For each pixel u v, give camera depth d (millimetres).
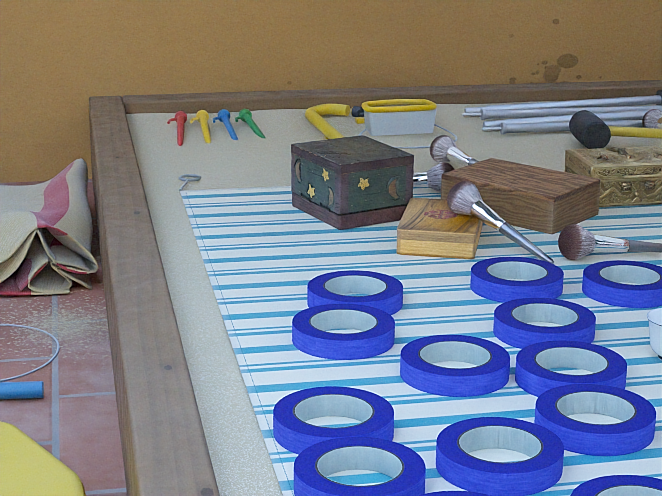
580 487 1175
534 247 1849
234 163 2371
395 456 1230
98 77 2809
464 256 1859
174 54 2826
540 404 1343
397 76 2937
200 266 1826
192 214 2055
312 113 2660
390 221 2024
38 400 1782
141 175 2301
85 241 2319
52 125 2820
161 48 2816
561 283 1717
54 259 2167
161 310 1587
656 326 1493
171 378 1396
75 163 2605
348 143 2081
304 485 1180
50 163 2844
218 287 1739
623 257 1874
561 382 1398
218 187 2220
